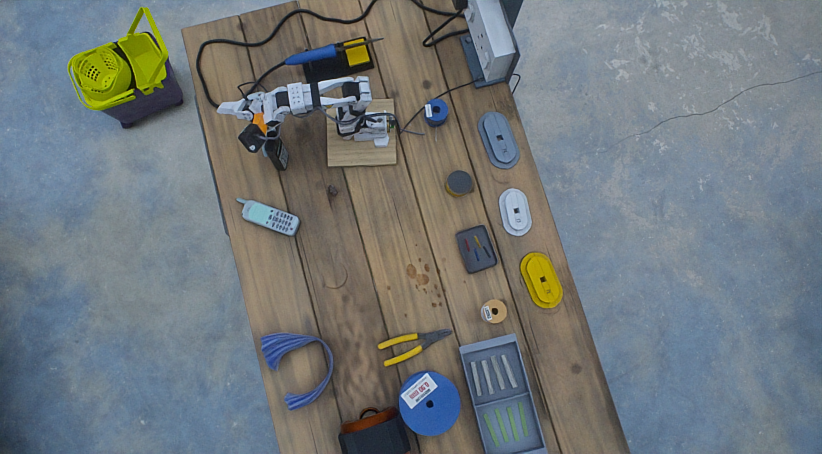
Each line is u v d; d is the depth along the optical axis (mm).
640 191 2342
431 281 1414
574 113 2397
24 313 2248
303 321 1396
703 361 2230
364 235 1432
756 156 2370
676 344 2240
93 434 2173
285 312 1399
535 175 1460
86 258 2285
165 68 2199
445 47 1517
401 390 1360
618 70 2430
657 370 2223
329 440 1350
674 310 2262
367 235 1432
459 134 1477
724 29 2464
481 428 1353
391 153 1457
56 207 2319
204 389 2203
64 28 2449
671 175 2354
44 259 2284
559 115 2395
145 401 2195
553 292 1392
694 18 2471
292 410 1361
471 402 1366
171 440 2171
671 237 2311
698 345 2240
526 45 2447
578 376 1377
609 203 2333
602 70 2430
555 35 2455
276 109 1236
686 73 2429
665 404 2202
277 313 1399
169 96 2271
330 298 1405
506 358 1374
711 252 2302
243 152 1466
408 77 1502
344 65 1494
